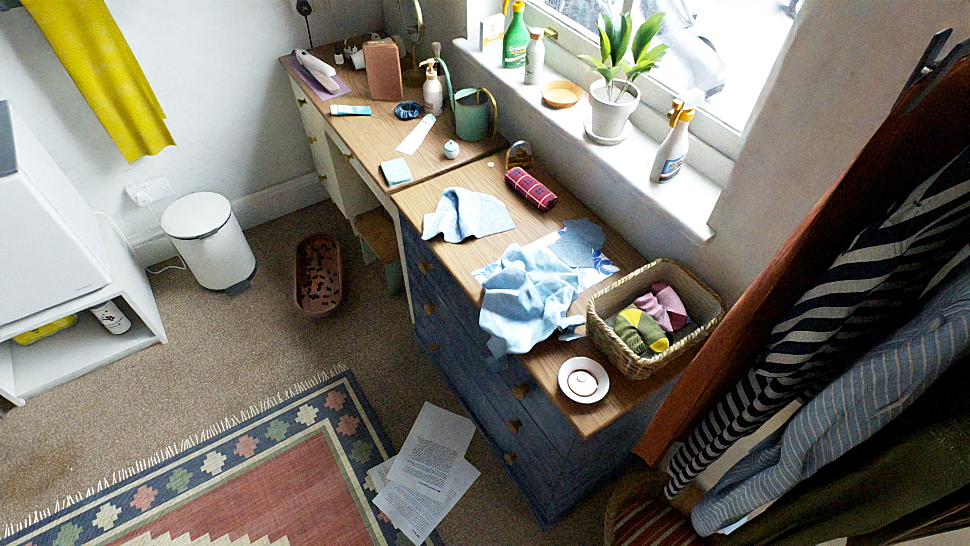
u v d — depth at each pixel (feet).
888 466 1.431
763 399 1.740
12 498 5.409
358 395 6.229
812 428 1.481
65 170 6.117
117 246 6.487
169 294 7.153
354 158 5.642
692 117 3.715
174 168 6.823
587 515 5.434
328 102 5.897
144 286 6.879
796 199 3.132
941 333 1.149
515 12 4.815
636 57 4.073
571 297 3.901
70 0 4.892
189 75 6.197
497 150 5.459
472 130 5.385
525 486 5.301
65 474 5.577
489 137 5.361
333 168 6.781
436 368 6.337
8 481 5.517
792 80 2.859
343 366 6.498
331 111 5.641
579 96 4.780
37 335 6.337
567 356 3.787
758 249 3.515
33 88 5.444
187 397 6.181
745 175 3.360
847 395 1.359
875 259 1.236
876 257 1.233
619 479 5.681
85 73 5.316
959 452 1.175
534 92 4.910
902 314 2.235
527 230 4.609
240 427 5.939
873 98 2.566
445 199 4.826
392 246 6.761
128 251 6.958
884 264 1.230
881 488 1.496
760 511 4.681
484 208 4.745
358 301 7.152
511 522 5.373
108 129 5.757
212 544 5.159
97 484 5.519
